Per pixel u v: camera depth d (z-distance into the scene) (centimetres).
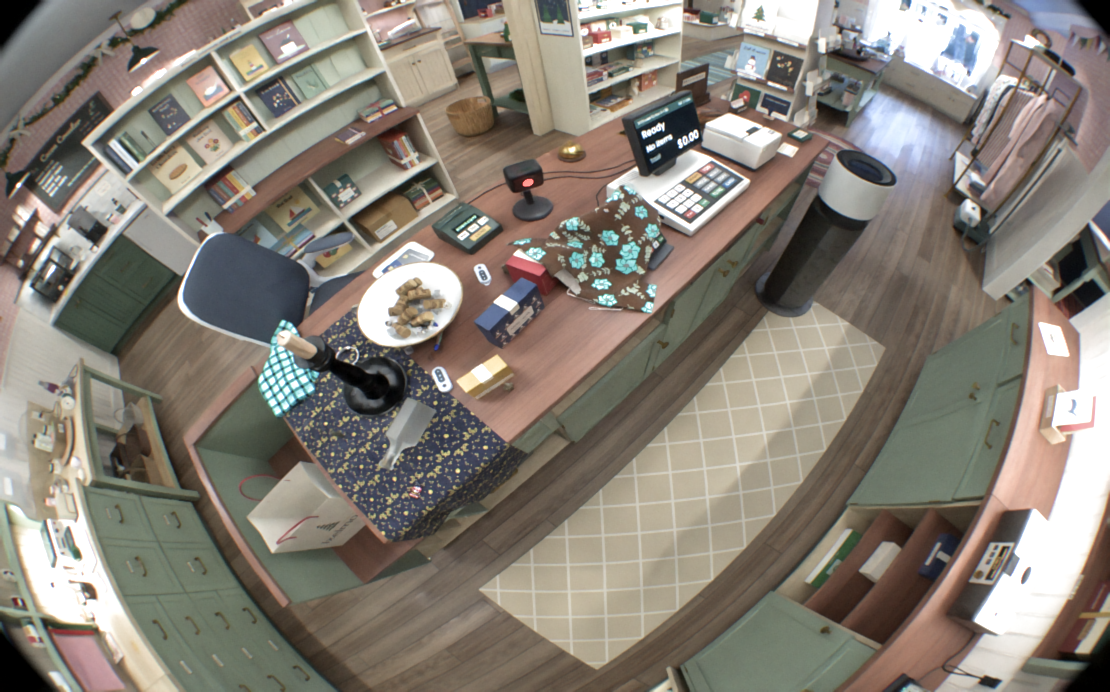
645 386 168.0
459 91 335.8
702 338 175.7
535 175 86.0
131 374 211.6
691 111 82.6
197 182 112.5
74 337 172.8
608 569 132.1
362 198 185.7
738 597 118.7
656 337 114.5
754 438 150.8
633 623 118.8
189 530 127.2
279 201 166.3
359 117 165.5
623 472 151.2
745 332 174.6
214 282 104.5
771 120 116.3
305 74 122.4
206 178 114.7
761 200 95.5
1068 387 54.7
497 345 81.0
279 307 128.3
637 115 73.5
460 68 354.6
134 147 78.2
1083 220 69.3
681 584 125.2
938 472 82.3
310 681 91.0
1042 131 73.4
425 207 224.8
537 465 146.4
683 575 127.1
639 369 136.0
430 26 274.5
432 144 183.3
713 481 144.7
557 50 191.7
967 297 166.2
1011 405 64.9
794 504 134.6
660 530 137.7
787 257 150.1
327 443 75.3
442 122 300.8
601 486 149.7
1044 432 51.2
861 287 178.7
